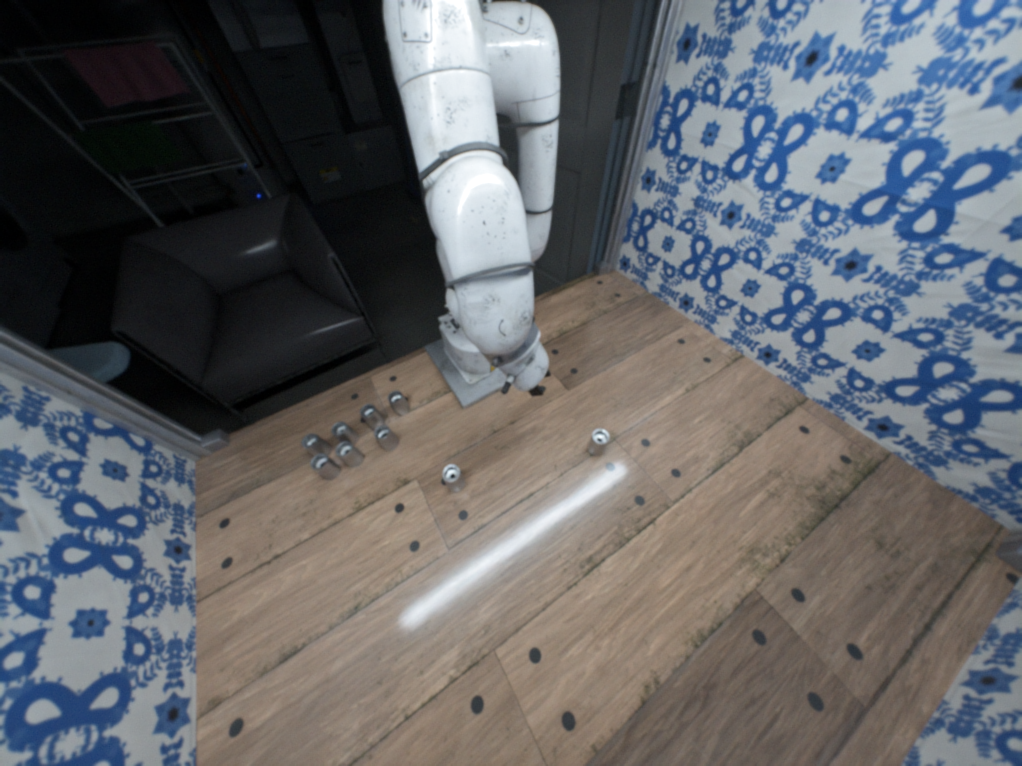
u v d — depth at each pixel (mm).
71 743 282
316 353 1374
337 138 2807
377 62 2861
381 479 545
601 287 831
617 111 1076
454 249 263
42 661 290
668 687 376
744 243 577
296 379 1756
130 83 1234
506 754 351
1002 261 366
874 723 353
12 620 285
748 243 572
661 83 569
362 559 472
